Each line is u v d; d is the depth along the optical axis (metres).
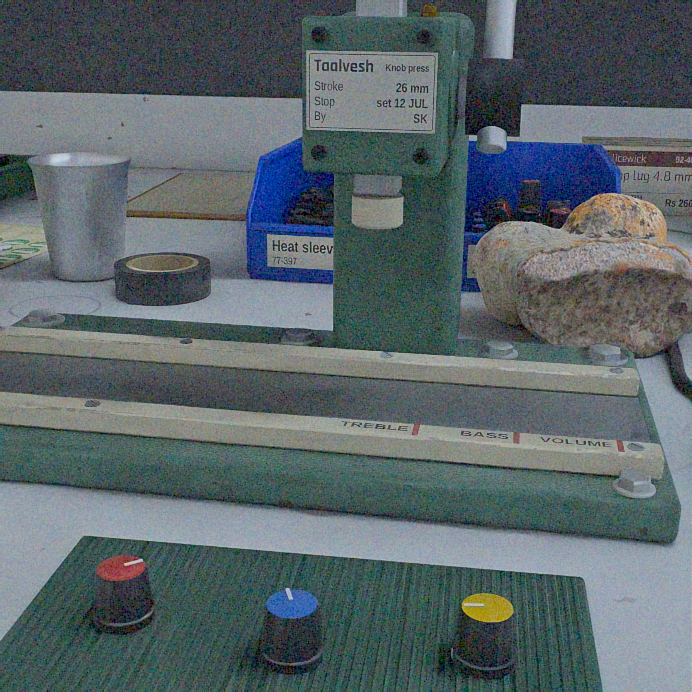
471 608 0.252
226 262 0.683
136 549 0.309
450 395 0.402
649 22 0.967
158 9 1.047
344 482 0.334
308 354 0.422
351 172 0.339
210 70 1.058
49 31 1.075
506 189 0.751
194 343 0.434
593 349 0.446
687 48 0.969
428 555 0.313
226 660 0.256
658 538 0.320
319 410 0.385
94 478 0.350
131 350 0.436
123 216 0.632
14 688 0.246
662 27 0.967
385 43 0.322
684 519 0.338
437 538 0.324
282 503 0.341
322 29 0.322
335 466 0.338
